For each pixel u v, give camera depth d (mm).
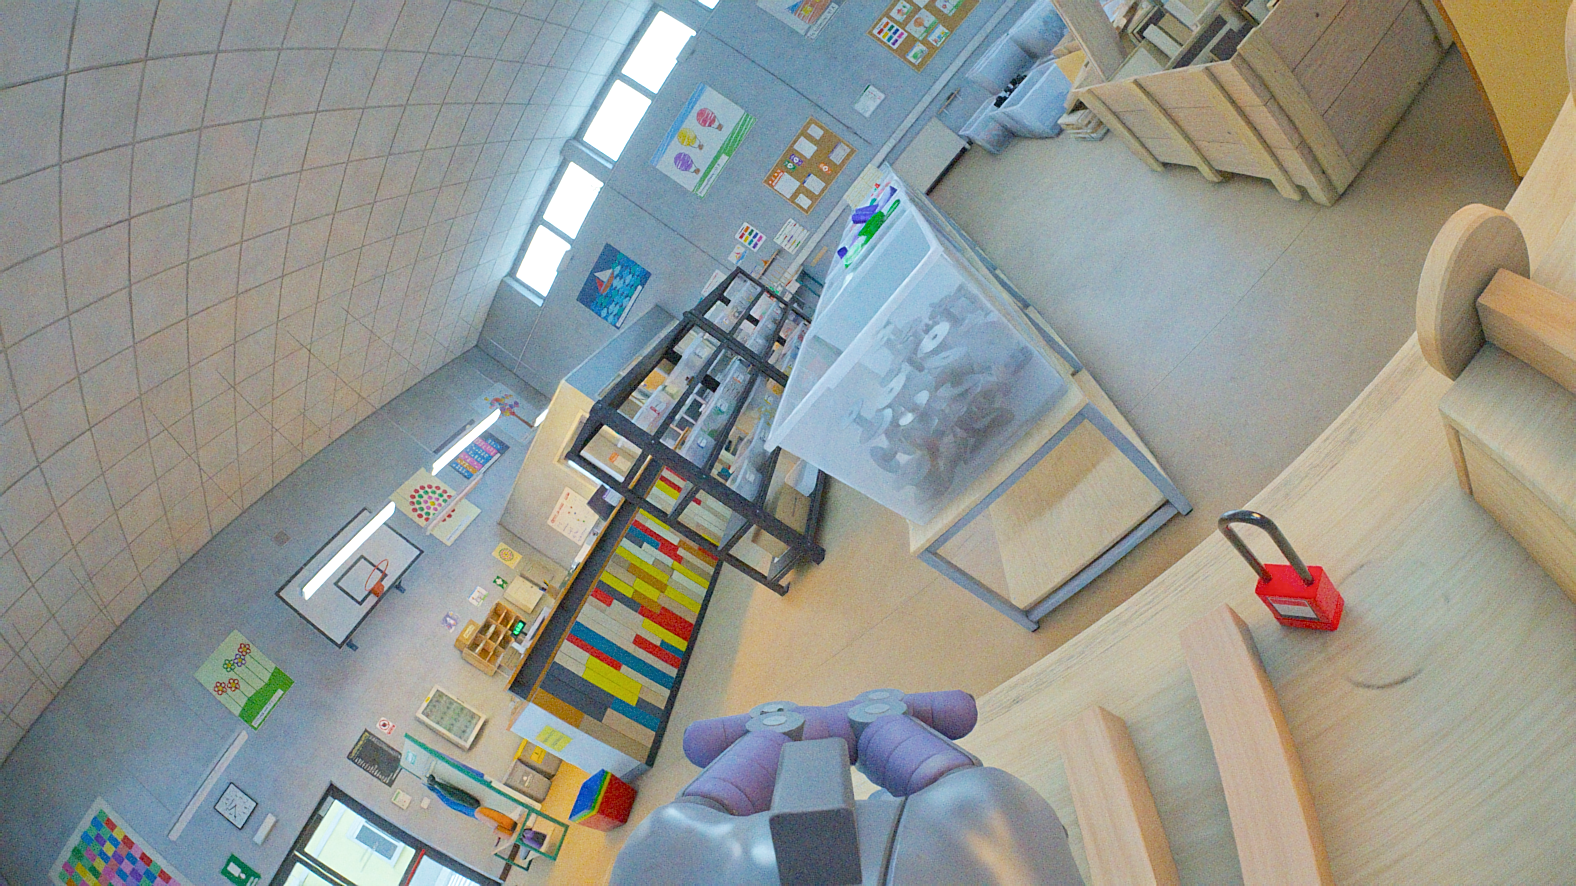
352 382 6568
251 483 5132
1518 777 80
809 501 3406
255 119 2701
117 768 2274
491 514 8039
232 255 3274
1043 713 357
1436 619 156
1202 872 189
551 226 9182
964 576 1328
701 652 3866
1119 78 1780
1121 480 1348
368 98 3773
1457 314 138
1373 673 175
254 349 4199
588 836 3331
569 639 3495
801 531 3140
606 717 3249
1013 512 1697
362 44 3240
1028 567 1477
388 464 7296
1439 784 114
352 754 4439
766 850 90
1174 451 1321
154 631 3450
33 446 1672
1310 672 208
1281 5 890
